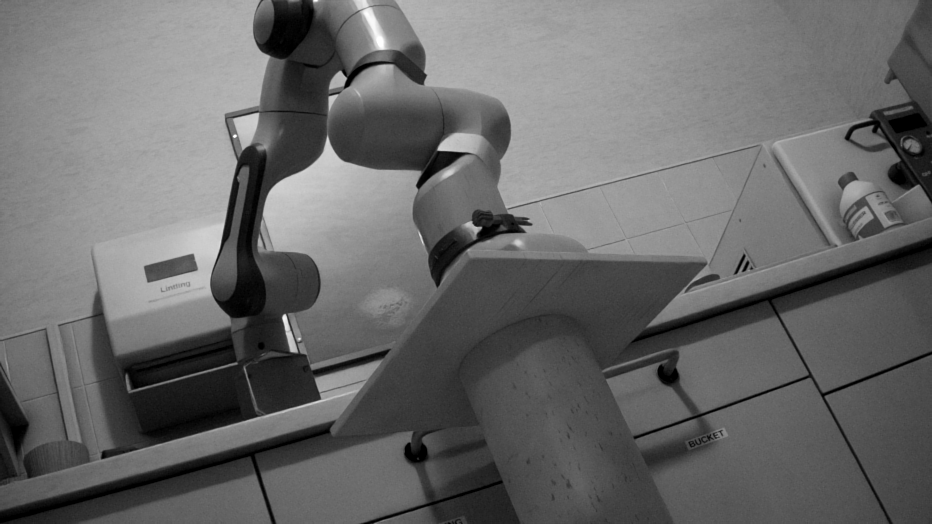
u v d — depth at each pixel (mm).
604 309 1313
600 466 1167
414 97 1436
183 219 2392
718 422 1603
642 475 1186
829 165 2015
